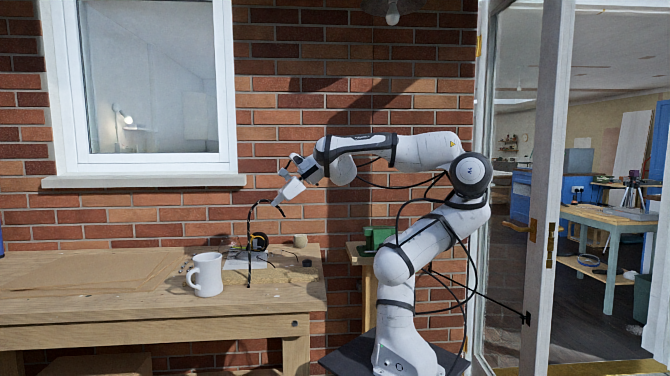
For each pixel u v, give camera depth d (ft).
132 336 3.329
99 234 5.137
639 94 22.174
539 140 3.848
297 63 5.079
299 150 5.233
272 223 5.333
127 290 3.586
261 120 5.132
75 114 5.119
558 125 3.603
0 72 4.771
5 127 4.852
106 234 5.146
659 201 8.796
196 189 5.188
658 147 19.138
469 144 5.445
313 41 5.070
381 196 5.430
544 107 3.752
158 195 5.140
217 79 5.227
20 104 4.832
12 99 4.813
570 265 9.902
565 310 8.943
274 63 5.058
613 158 24.153
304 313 3.448
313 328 5.603
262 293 3.552
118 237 5.167
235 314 3.328
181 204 5.197
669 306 6.612
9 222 5.006
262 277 3.833
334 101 5.188
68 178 4.915
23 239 5.054
